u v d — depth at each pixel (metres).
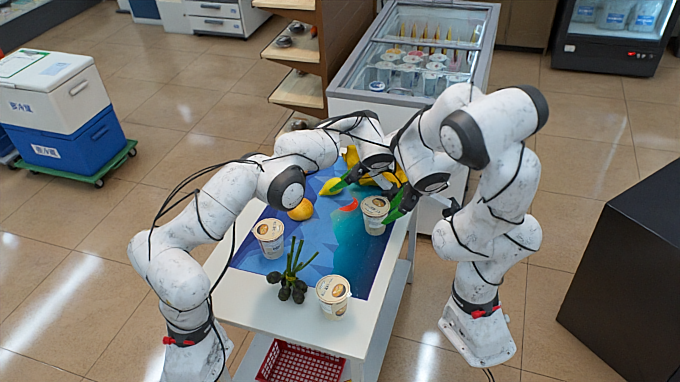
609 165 2.980
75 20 5.366
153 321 2.306
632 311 1.789
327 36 2.252
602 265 1.826
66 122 2.746
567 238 2.552
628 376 1.935
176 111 3.762
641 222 1.623
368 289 1.458
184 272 1.052
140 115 3.747
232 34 4.652
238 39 4.727
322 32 2.148
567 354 2.061
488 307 1.230
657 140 3.141
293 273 1.396
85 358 2.177
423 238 2.610
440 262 2.478
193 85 4.067
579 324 2.060
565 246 2.511
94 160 2.993
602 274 1.843
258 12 4.747
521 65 4.005
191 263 1.081
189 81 4.125
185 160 3.270
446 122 0.897
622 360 1.929
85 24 5.258
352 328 1.361
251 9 4.610
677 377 1.739
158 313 2.339
